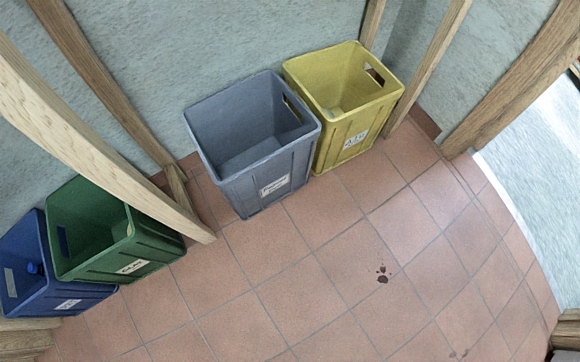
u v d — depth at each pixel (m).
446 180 0.791
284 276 0.671
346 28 0.638
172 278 0.658
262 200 0.671
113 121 0.468
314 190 0.772
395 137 0.854
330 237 0.715
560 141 0.899
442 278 0.659
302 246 0.705
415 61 0.737
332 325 0.616
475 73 0.555
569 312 0.516
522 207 0.747
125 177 0.273
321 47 0.660
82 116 0.402
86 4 0.247
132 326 0.591
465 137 0.693
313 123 0.524
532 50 0.357
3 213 0.388
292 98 0.549
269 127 0.788
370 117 0.607
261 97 0.642
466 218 0.735
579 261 0.632
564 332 0.468
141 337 0.580
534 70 0.377
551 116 0.972
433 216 0.739
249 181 0.522
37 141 0.153
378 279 0.665
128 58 0.378
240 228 0.723
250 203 0.636
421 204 0.755
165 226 0.616
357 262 0.686
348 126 0.583
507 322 0.579
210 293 0.647
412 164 0.813
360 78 0.699
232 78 0.587
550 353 0.494
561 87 1.119
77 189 0.483
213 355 0.576
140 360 0.550
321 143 0.614
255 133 0.770
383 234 0.718
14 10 0.166
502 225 0.721
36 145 0.361
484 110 0.578
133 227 0.418
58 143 0.173
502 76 0.479
